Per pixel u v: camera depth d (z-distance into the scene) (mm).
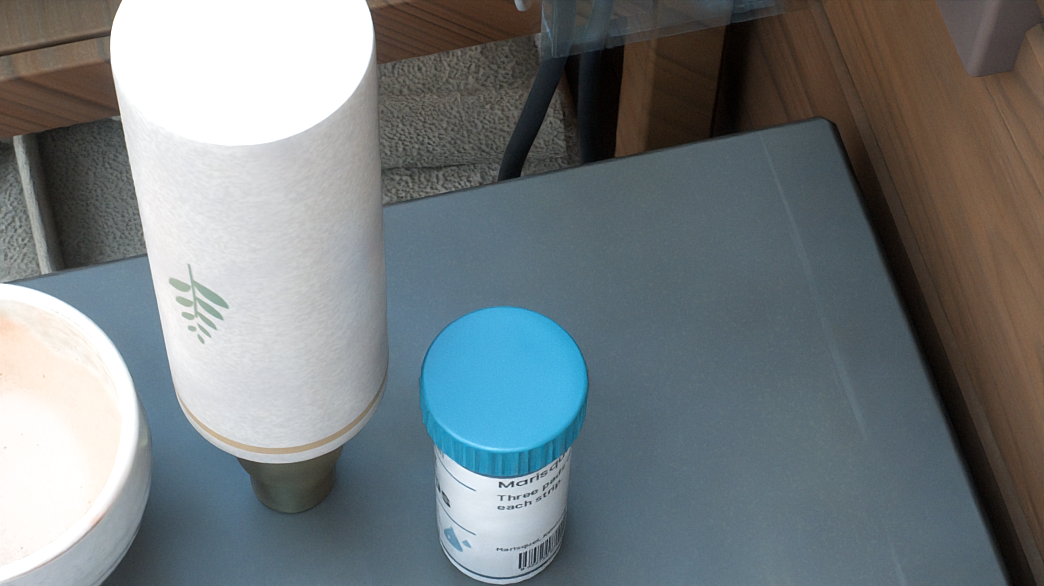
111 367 604
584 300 694
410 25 786
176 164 482
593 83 803
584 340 688
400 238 704
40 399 645
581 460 668
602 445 670
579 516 659
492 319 586
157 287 548
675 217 710
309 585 647
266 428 577
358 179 505
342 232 515
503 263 700
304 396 566
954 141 657
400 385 679
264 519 657
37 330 629
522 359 580
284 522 657
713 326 691
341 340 553
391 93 1016
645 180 716
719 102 923
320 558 651
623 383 681
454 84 1020
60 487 638
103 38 765
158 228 514
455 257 701
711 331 690
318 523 657
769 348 687
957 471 668
